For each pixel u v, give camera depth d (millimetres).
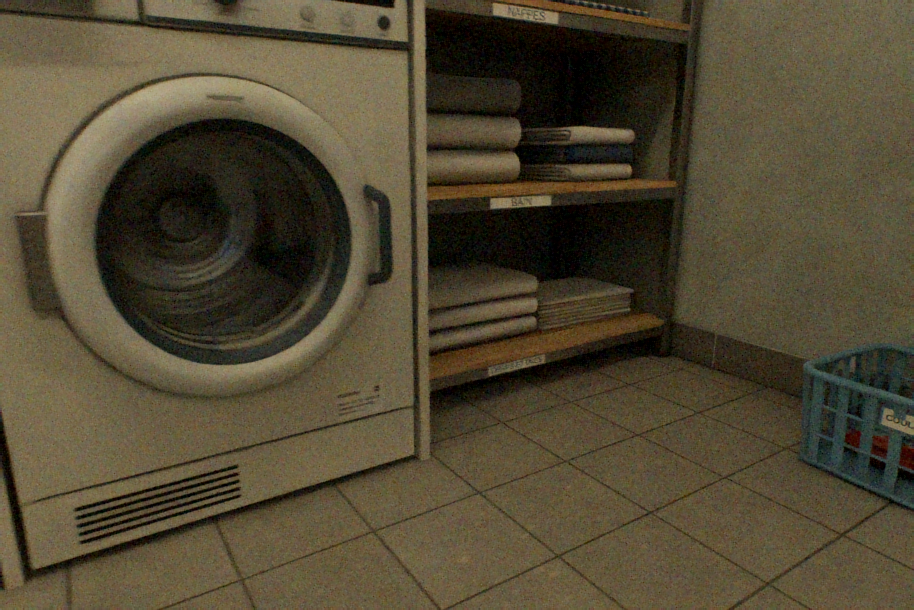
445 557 886
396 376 1086
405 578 843
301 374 986
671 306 1701
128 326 795
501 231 1911
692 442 1230
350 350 1025
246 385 893
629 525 961
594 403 1417
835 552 897
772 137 1425
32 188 742
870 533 941
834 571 857
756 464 1145
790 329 1452
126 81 772
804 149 1369
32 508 817
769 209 1455
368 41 925
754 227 1492
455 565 869
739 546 910
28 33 709
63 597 807
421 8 966
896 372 1240
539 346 1474
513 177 1496
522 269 1991
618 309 1727
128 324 795
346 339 1017
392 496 1040
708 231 1600
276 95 836
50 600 801
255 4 830
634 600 802
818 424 1111
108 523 874
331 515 986
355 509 1003
